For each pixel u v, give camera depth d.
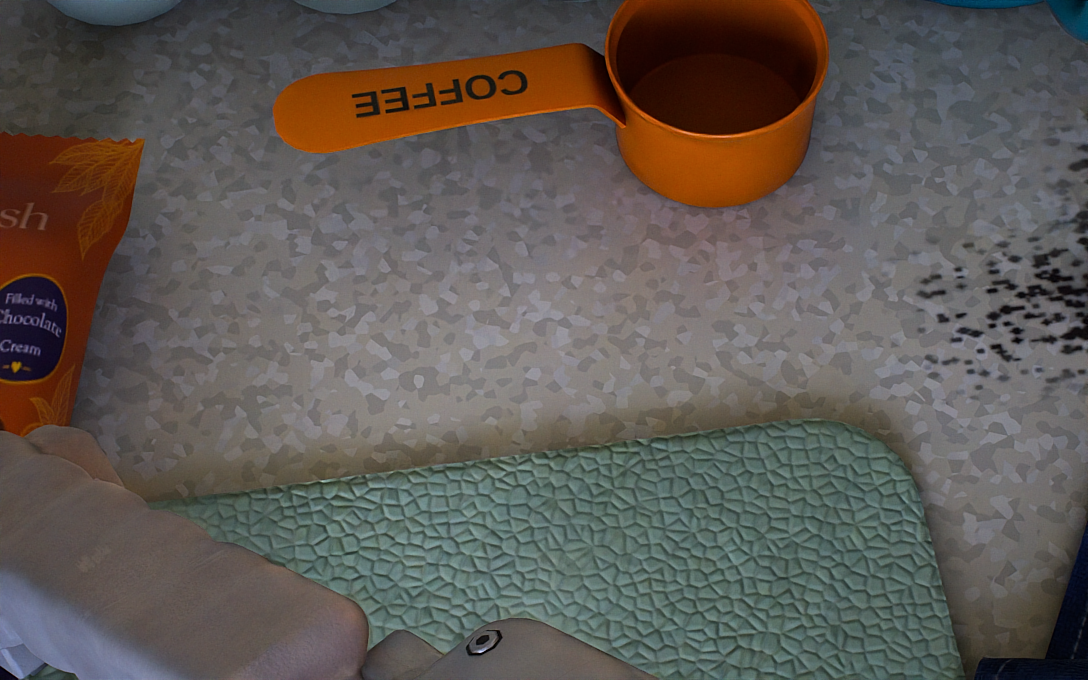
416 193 0.597
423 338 0.577
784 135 0.579
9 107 0.612
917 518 0.548
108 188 0.574
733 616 0.536
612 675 0.292
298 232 0.592
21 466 0.397
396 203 0.596
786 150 0.585
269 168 0.602
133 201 0.597
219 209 0.596
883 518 0.548
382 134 0.572
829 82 0.612
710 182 0.585
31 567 0.366
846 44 0.618
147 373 0.573
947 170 0.598
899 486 0.552
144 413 0.568
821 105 0.609
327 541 0.547
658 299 0.581
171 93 0.613
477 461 0.556
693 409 0.566
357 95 0.578
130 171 0.579
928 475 0.557
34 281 0.550
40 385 0.539
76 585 0.354
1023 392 0.567
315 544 0.547
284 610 0.322
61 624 0.351
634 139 0.587
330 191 0.598
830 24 0.621
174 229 0.593
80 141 0.583
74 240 0.558
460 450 0.562
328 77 0.581
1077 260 0.584
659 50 0.608
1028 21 0.621
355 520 0.549
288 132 0.573
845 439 0.558
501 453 0.561
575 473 0.555
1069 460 0.558
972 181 0.597
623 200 0.595
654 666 0.531
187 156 0.604
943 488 0.555
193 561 0.344
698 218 0.592
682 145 0.576
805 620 0.536
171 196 0.598
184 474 0.560
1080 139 0.602
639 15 0.594
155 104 0.612
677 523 0.548
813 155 0.601
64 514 0.375
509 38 0.620
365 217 0.594
